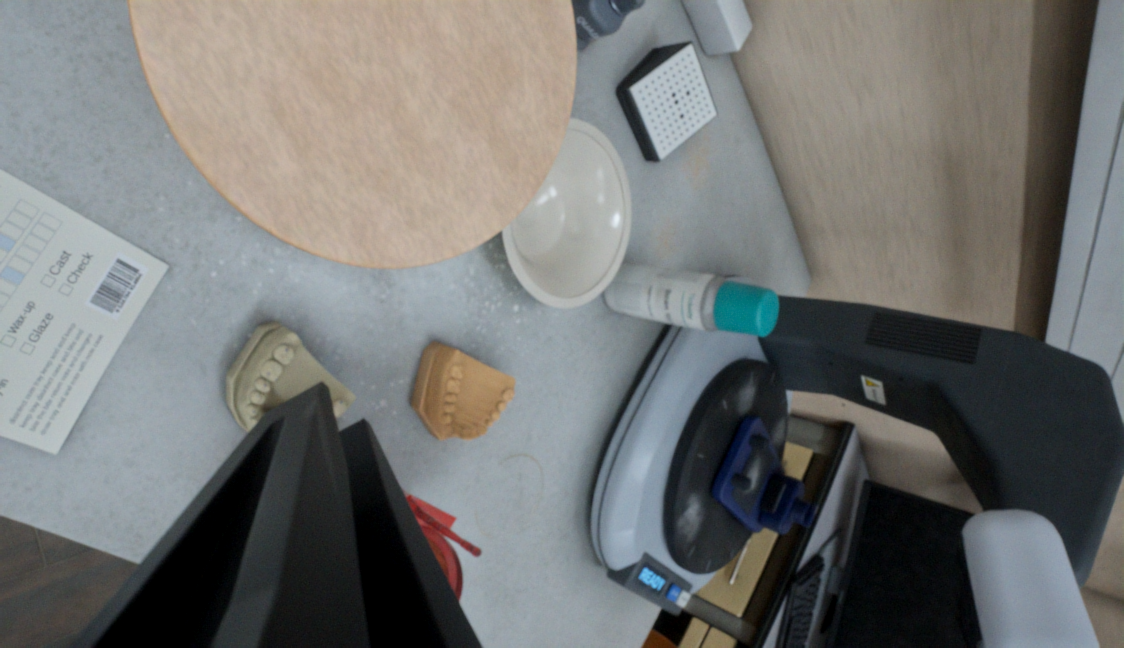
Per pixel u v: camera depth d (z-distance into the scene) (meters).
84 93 0.230
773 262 0.738
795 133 0.641
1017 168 0.506
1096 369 0.397
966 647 0.432
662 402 0.512
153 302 0.264
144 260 0.258
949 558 0.987
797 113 0.615
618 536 0.498
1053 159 0.477
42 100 0.220
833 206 0.702
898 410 0.553
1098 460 0.364
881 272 0.749
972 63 0.453
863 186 0.646
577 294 0.407
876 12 0.467
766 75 0.596
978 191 0.554
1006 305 0.658
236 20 0.166
